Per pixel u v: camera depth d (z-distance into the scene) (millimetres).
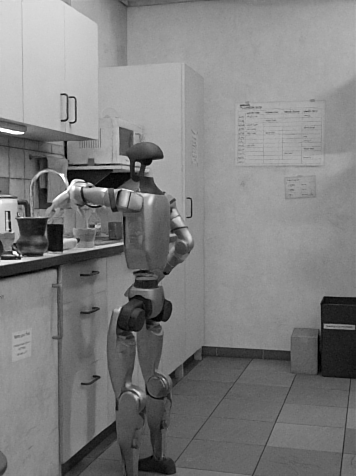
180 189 4178
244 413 3496
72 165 3980
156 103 4197
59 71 3088
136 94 4230
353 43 4458
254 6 4624
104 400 2931
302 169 4582
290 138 4593
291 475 2699
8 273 2096
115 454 2932
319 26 4513
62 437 2541
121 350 2486
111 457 2898
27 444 2286
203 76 4741
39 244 2380
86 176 3848
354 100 4472
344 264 4533
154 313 2573
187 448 2999
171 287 3910
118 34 4713
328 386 4005
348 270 4528
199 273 4551
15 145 3340
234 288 4744
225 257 4752
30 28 2822
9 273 2102
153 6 4818
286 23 4571
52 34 3017
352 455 2909
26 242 2371
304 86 4556
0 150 3204
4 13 2622
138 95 4226
